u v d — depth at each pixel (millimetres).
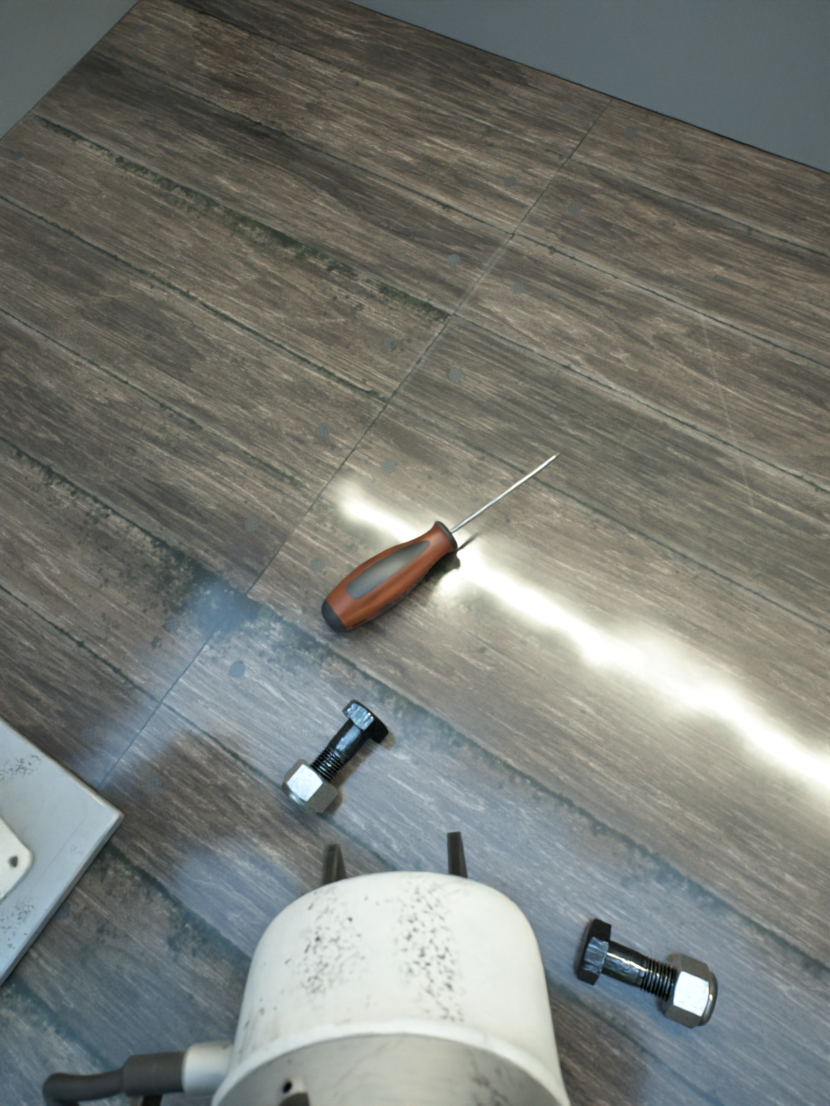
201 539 466
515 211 526
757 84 487
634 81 532
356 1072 156
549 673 416
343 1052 159
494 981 191
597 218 516
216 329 519
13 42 577
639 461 453
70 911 401
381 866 392
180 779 418
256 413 493
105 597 460
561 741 404
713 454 450
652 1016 358
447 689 419
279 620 443
